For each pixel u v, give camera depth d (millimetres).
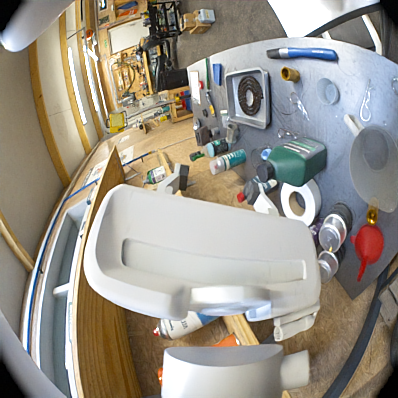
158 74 3201
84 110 2300
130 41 3382
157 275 72
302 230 114
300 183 274
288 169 277
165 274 75
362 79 109
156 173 639
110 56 3257
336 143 256
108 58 3258
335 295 283
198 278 78
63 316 451
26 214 566
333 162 283
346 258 274
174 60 3455
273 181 535
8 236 266
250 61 436
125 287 56
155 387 216
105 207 84
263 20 819
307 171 263
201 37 1865
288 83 336
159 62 3039
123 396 134
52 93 1017
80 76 2012
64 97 1396
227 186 794
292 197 461
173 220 95
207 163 1008
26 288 337
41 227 761
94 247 64
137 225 86
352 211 244
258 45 363
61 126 1354
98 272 56
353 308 211
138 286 58
